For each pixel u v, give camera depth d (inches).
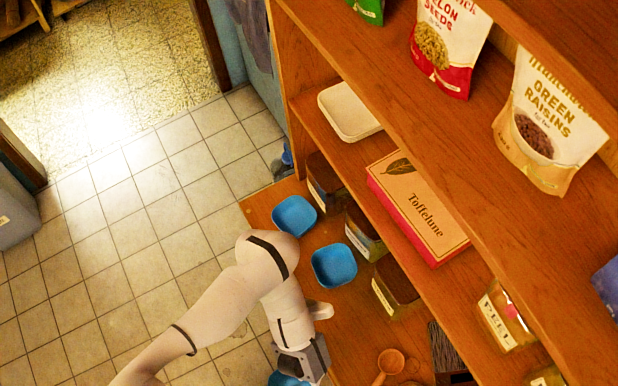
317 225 48.09
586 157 17.29
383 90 23.96
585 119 15.94
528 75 17.52
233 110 96.43
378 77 24.40
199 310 25.45
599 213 19.58
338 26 26.48
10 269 84.46
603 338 16.96
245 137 92.94
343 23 26.57
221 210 85.93
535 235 19.50
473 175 21.19
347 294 44.45
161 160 92.48
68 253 84.89
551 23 11.17
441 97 23.43
